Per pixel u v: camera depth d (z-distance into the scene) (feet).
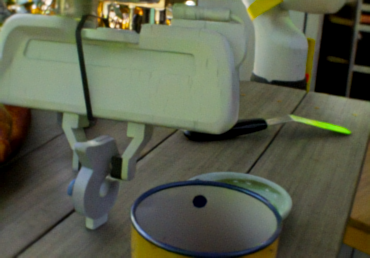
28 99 1.449
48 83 1.430
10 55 1.448
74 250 1.369
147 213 1.104
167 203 1.141
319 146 2.139
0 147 1.636
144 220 1.100
